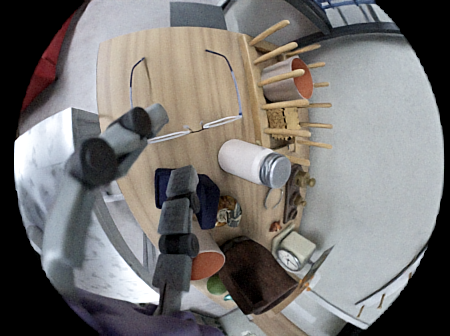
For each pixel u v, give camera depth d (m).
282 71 0.163
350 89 0.194
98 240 0.111
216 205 0.136
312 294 0.409
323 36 0.158
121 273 0.133
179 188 0.074
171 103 0.158
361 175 0.228
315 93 0.288
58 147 0.065
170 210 0.062
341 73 0.195
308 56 0.249
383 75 0.096
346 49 0.146
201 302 1.648
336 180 0.305
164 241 0.052
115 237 0.148
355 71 0.159
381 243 0.146
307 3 0.078
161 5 0.489
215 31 0.153
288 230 0.387
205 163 0.204
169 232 0.053
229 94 0.198
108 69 0.096
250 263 0.196
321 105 0.198
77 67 0.331
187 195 0.072
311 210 0.414
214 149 0.207
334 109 0.256
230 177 0.233
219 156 0.202
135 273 0.150
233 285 0.147
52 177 0.060
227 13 0.395
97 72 0.087
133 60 0.112
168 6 0.528
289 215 0.356
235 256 0.216
